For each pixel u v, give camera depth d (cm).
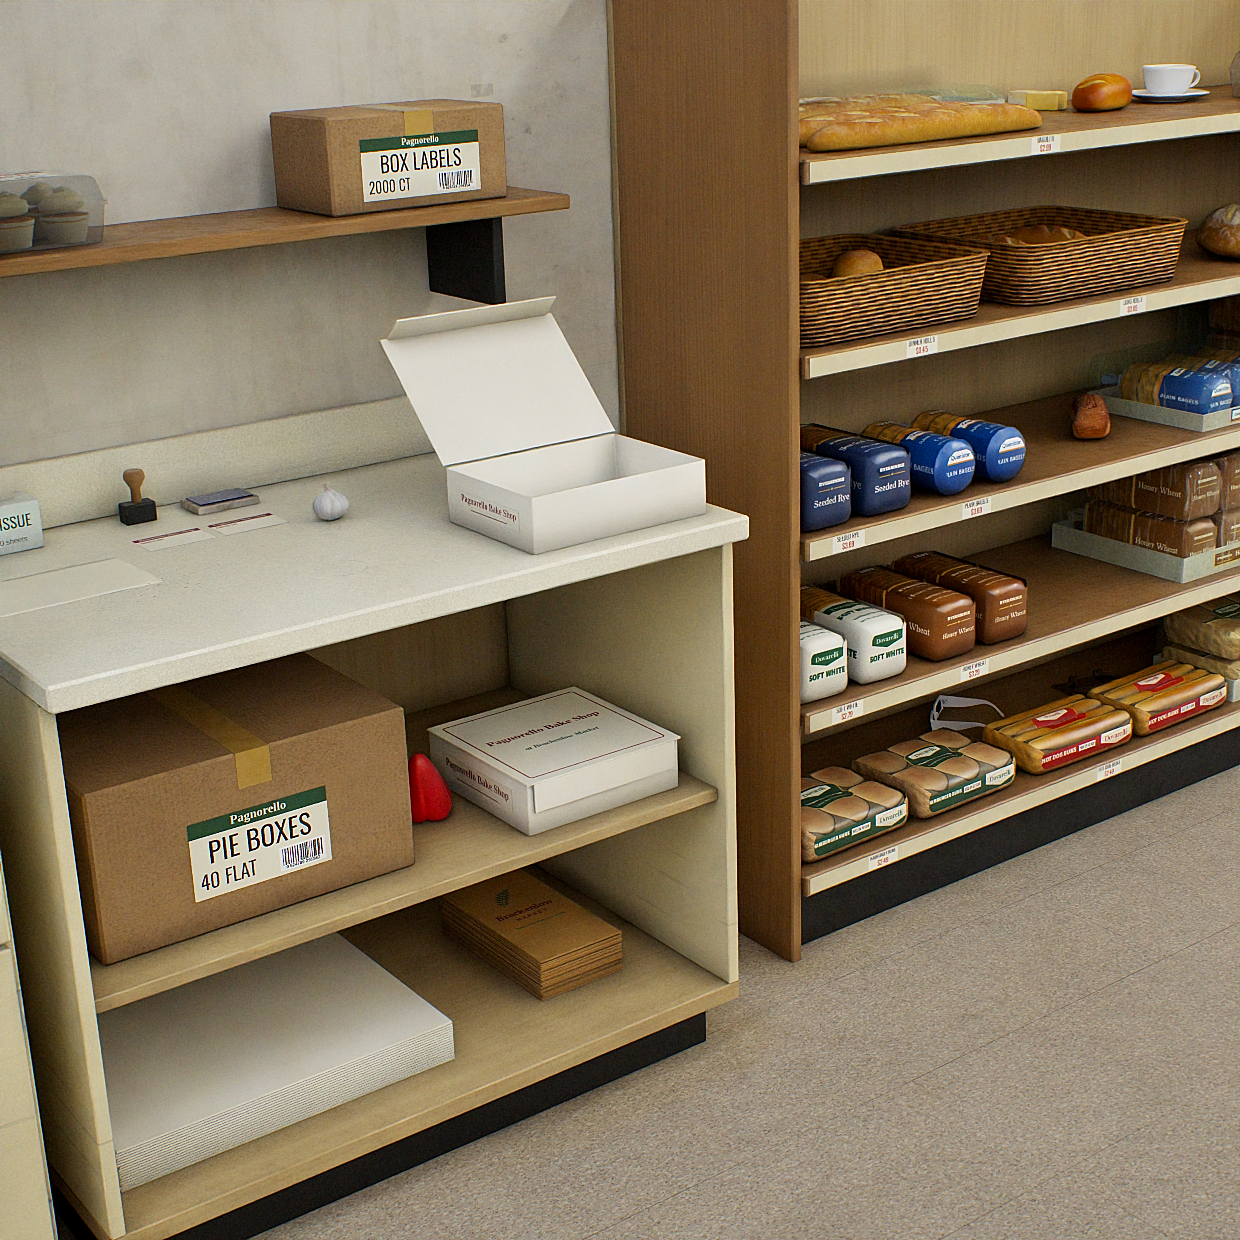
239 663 233.9
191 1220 254.3
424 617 248.3
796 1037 313.2
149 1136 258.6
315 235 272.4
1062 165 391.4
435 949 318.0
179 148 282.9
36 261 249.8
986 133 322.9
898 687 332.7
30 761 231.1
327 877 264.8
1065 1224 265.5
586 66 321.0
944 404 387.9
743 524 277.1
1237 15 412.3
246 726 260.6
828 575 380.1
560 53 317.5
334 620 240.4
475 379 287.5
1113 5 389.0
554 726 298.4
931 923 348.1
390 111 280.4
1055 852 373.5
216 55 282.8
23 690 227.2
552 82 317.9
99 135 275.4
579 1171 280.6
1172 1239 261.8
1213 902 352.3
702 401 321.8
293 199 285.9
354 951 305.1
